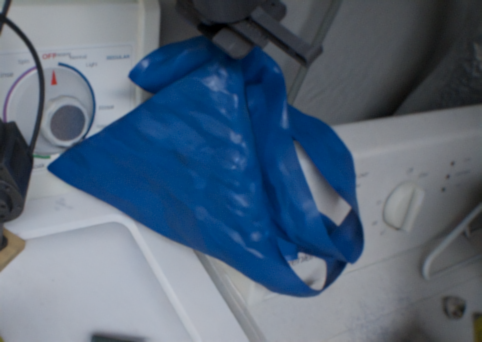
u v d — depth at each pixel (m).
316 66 1.096
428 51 1.229
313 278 0.745
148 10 0.689
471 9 0.882
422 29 1.155
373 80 1.221
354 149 0.669
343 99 1.226
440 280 0.808
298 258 0.707
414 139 0.719
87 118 0.662
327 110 1.232
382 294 0.762
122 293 0.667
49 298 0.639
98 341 0.561
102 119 0.727
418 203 0.733
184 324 0.672
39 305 0.631
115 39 0.692
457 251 0.859
